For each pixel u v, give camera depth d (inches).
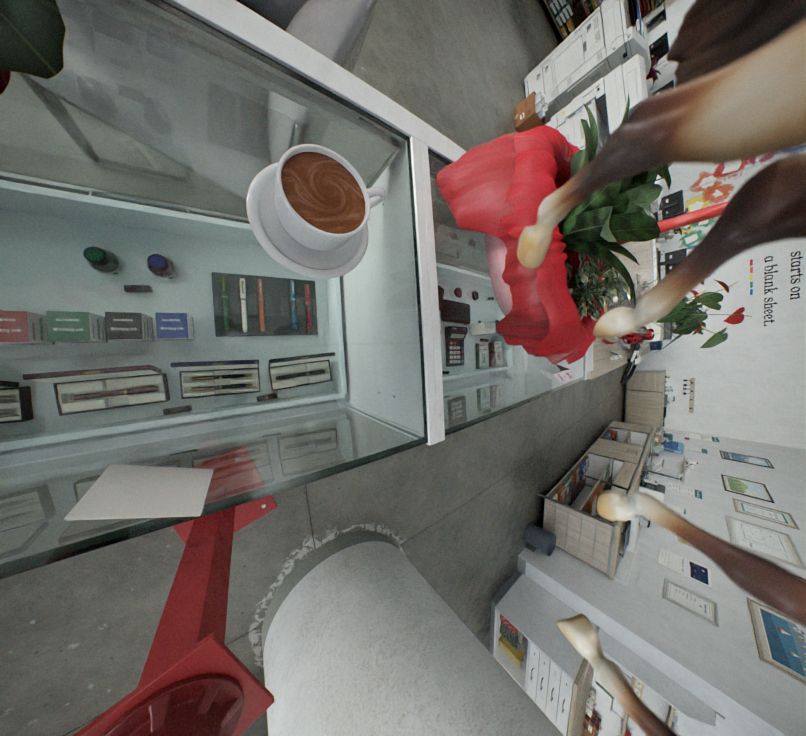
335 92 11.05
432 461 66.79
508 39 93.03
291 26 19.68
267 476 41.63
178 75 19.08
